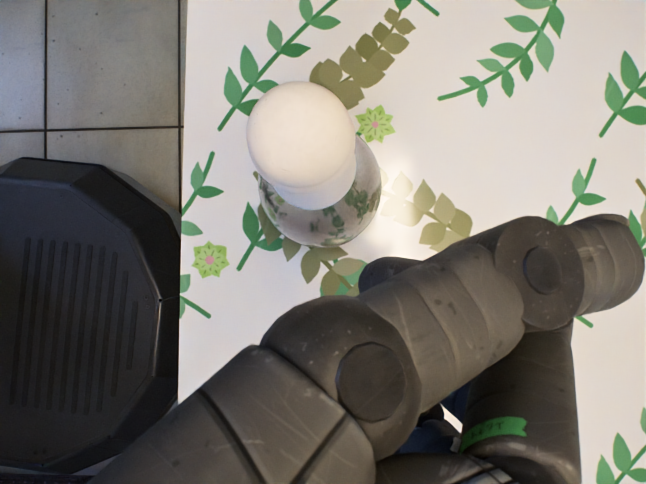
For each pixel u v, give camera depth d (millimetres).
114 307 918
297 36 415
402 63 411
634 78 405
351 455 74
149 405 946
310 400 75
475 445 94
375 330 83
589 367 405
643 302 404
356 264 412
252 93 416
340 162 165
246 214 415
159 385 937
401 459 83
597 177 406
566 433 93
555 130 407
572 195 406
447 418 409
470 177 409
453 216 410
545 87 407
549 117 407
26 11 1193
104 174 981
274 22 415
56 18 1191
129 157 1183
